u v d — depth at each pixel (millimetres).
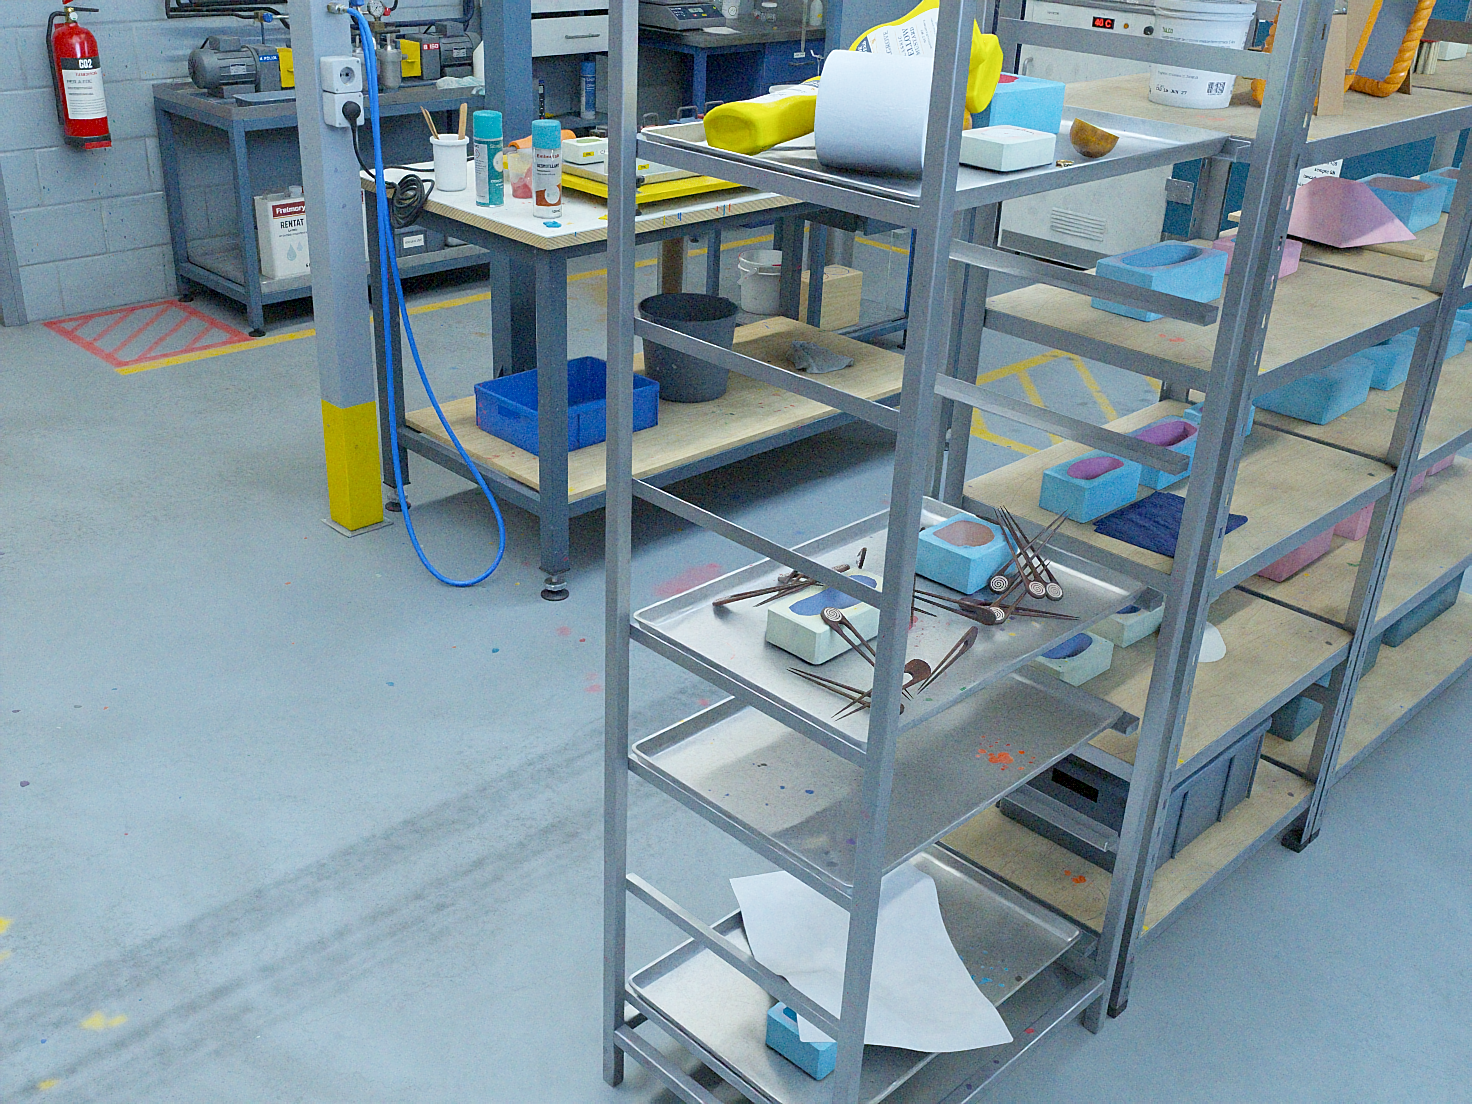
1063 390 5139
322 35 3348
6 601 3472
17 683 3151
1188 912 2631
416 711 3118
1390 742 3168
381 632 3414
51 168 5212
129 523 3877
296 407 4684
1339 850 2814
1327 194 2599
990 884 2401
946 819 1899
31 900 2531
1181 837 2537
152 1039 2257
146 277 5590
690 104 7087
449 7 6115
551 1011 2345
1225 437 1950
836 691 1773
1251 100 2097
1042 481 2253
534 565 3755
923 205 1337
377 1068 2223
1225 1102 2233
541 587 3648
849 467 4428
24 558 3673
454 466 3750
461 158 3476
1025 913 2357
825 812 1902
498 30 4180
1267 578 2812
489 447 3772
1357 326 2163
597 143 3596
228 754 2947
